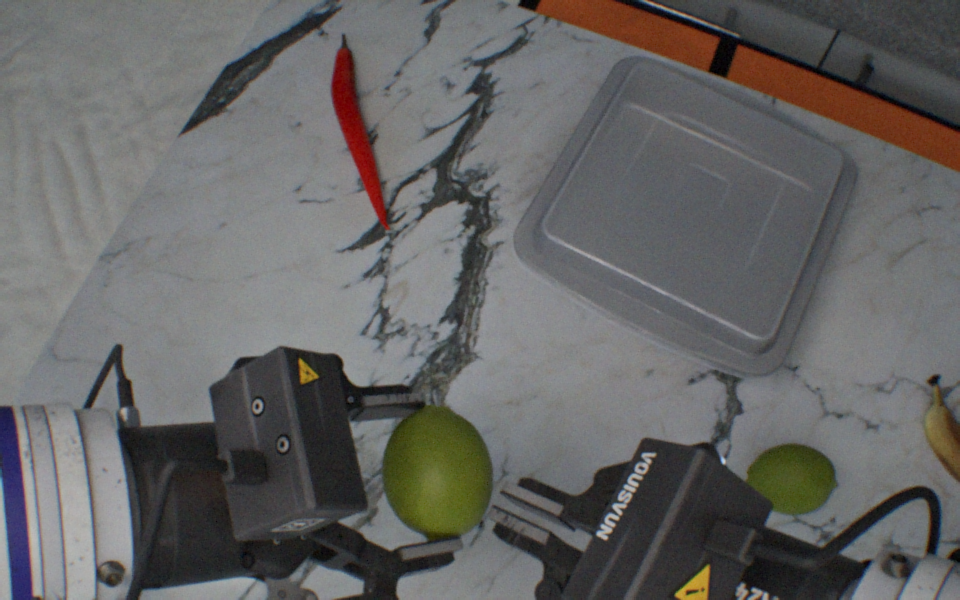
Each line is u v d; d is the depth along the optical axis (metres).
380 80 0.878
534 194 0.827
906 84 1.012
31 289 0.784
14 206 0.819
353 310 0.778
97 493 0.333
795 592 0.317
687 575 0.286
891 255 0.806
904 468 0.723
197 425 0.395
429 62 0.888
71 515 0.322
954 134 0.866
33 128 0.856
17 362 0.755
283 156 0.841
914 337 0.772
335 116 0.860
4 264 0.794
